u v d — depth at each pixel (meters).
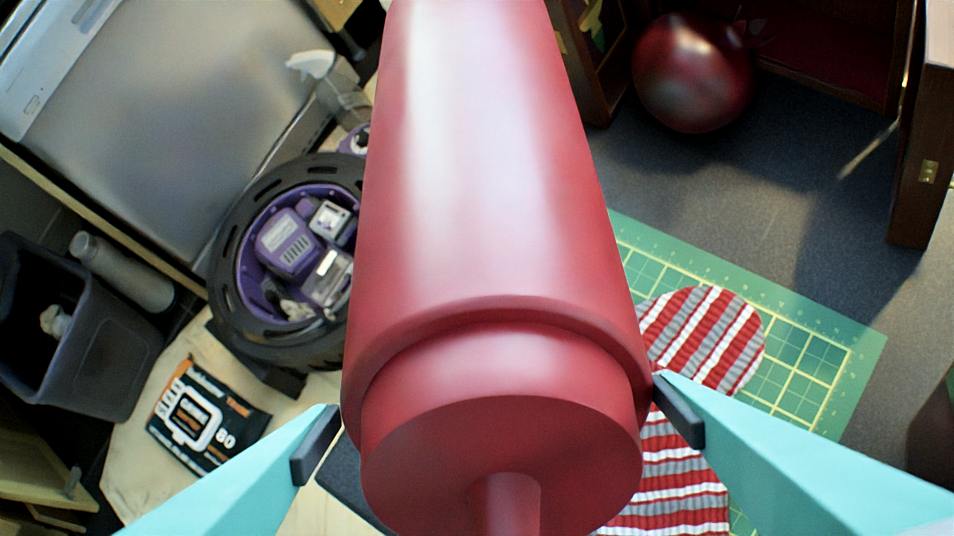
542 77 0.189
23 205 1.889
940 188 0.390
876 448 0.424
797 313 0.470
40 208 1.939
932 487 0.066
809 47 0.527
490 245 0.133
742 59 0.483
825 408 0.442
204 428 1.567
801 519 0.074
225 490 0.092
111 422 1.766
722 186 0.521
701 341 0.478
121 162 1.439
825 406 0.442
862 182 0.490
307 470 0.115
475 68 0.182
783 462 0.083
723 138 0.535
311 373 1.634
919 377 0.431
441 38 0.198
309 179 1.622
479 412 0.117
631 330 0.134
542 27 0.221
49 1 1.156
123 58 1.344
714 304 0.484
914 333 0.442
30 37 1.152
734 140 0.531
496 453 0.122
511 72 0.183
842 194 0.491
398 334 0.126
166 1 1.366
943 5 0.317
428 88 0.180
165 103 1.469
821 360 0.454
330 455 0.534
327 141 1.863
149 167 1.501
